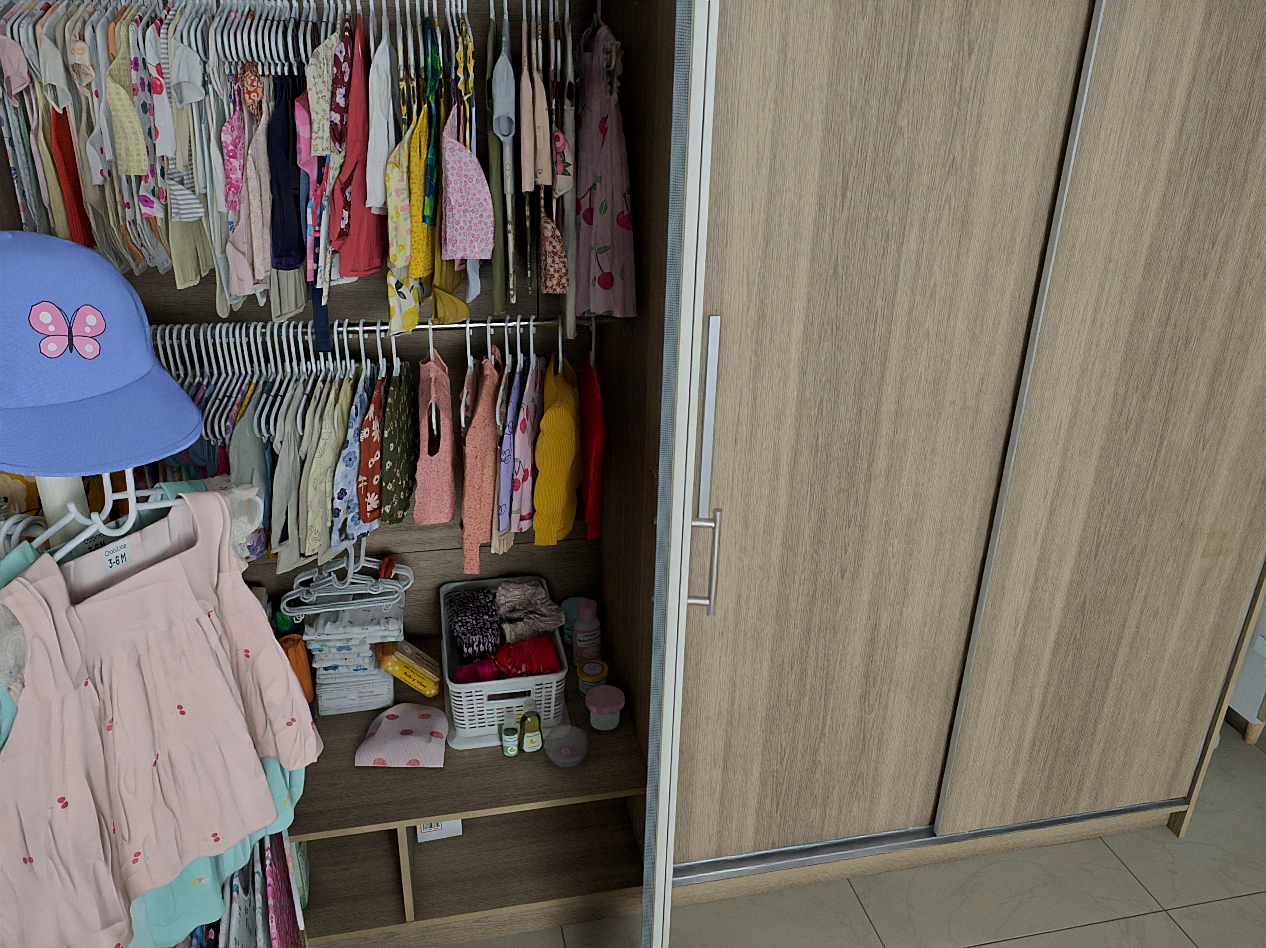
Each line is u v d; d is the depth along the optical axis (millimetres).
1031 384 1559
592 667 1975
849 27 1303
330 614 1868
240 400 1509
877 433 1571
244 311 1789
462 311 1427
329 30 1303
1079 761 1950
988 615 1738
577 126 1573
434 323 1449
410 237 1342
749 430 1516
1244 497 1761
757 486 1561
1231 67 1414
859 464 1587
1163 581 1801
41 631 685
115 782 784
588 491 1628
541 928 1841
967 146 1408
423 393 1595
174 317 1767
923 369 1542
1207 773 2305
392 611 1891
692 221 876
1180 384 1626
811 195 1385
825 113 1342
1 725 724
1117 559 1753
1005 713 1848
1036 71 1385
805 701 1768
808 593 1670
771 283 1426
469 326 1619
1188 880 1997
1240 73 1421
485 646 1906
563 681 1825
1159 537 1754
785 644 1704
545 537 1641
